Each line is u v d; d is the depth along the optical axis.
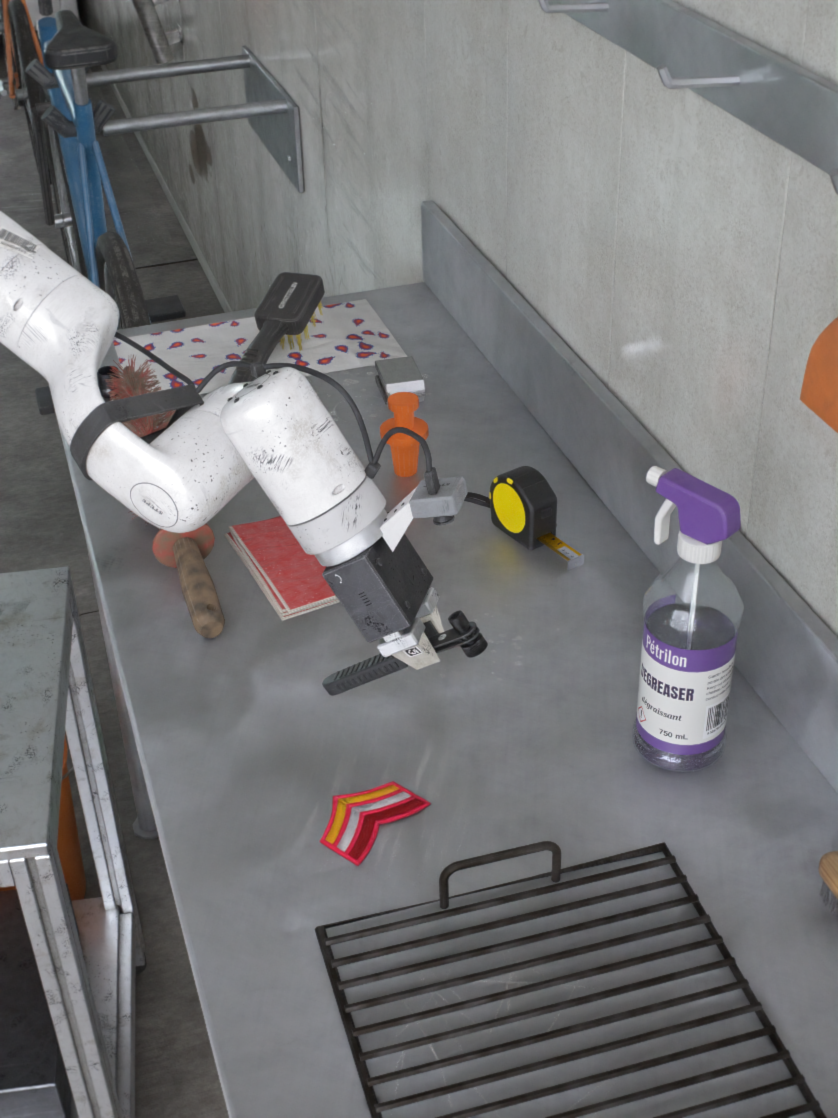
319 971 1.058
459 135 1.852
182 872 1.141
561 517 1.552
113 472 1.107
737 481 1.305
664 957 1.049
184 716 1.297
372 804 1.197
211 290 4.187
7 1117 1.728
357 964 1.063
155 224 4.622
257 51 2.965
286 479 1.090
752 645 1.292
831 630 1.194
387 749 1.255
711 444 1.340
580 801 1.198
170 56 3.892
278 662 1.358
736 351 1.258
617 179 1.424
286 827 1.180
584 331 1.582
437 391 1.792
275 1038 1.010
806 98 1.047
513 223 1.728
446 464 1.648
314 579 1.456
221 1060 0.996
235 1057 0.997
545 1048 0.998
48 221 3.390
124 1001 1.943
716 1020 1.001
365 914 1.102
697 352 1.331
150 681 1.338
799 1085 0.962
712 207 1.248
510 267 1.768
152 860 2.346
